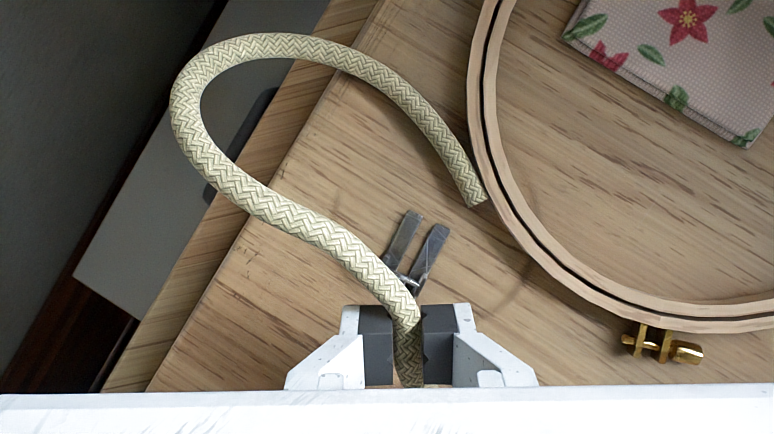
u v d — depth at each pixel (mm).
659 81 183
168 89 706
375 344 150
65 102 556
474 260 199
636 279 195
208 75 165
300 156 203
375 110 200
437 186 199
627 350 193
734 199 190
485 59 193
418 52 198
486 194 192
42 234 647
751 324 183
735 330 184
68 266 730
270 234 206
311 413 110
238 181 139
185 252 233
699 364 194
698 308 184
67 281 742
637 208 193
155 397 116
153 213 612
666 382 195
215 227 231
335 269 204
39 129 545
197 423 108
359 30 222
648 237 194
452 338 149
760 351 192
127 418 110
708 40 180
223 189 140
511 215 189
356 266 143
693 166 191
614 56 184
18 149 534
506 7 185
